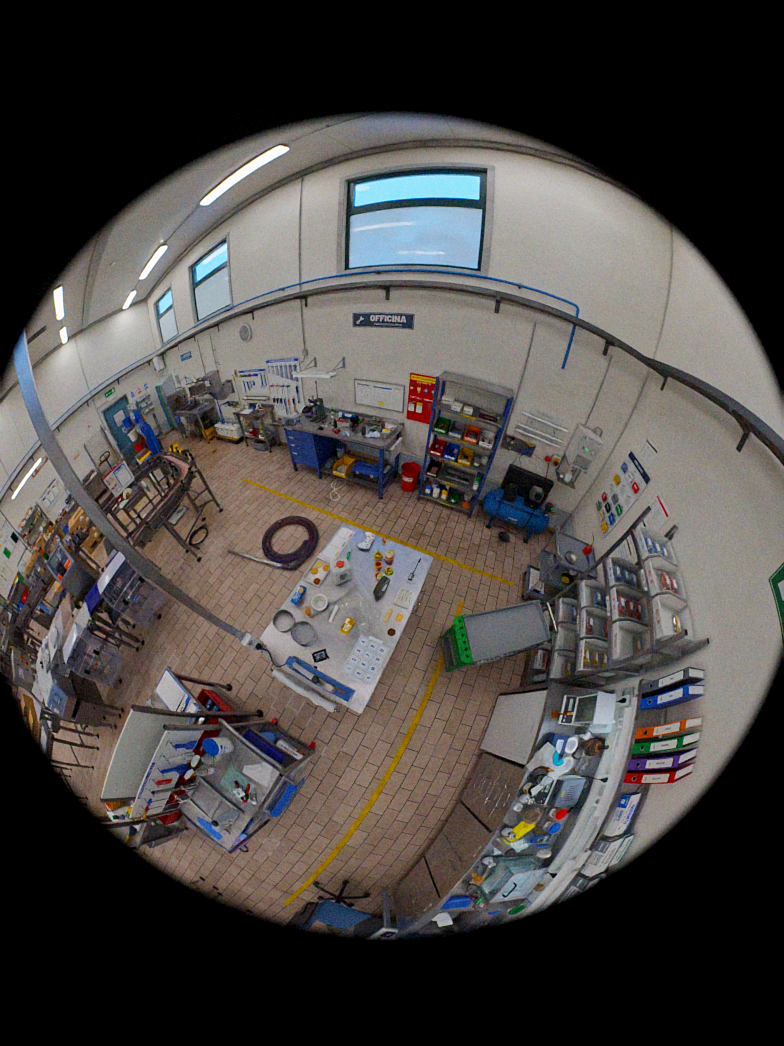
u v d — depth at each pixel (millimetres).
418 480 3615
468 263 1274
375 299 1874
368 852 621
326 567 1665
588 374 1513
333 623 1412
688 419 632
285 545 2794
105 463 3420
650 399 1101
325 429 2927
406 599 1518
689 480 692
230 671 1743
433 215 890
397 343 2228
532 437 2345
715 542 417
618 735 572
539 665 1689
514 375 1964
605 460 2002
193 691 1494
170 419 4998
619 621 954
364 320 2118
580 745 727
